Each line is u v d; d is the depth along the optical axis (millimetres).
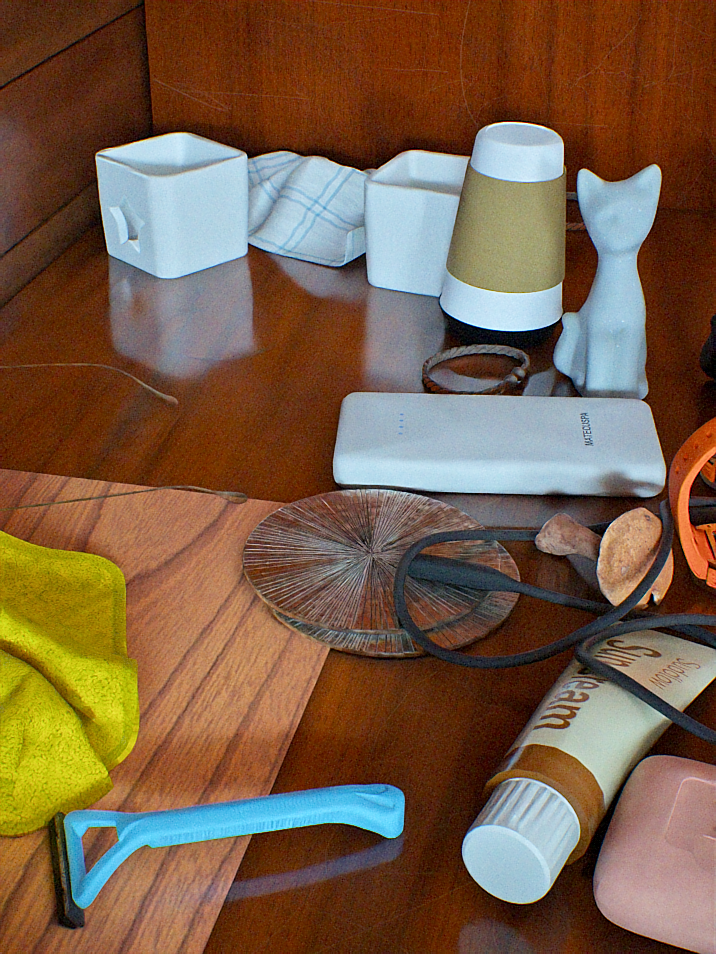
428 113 959
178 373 735
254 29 958
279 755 480
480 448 632
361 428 648
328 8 941
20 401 707
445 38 933
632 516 548
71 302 814
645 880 400
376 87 959
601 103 930
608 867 407
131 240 853
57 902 419
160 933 414
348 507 606
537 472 621
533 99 939
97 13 901
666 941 403
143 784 468
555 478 621
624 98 926
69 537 598
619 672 470
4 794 423
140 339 771
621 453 628
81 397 711
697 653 526
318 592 551
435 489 628
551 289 749
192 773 473
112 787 458
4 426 685
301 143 989
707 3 887
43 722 448
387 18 935
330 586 555
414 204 796
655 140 934
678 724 459
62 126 870
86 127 905
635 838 411
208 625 544
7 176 808
